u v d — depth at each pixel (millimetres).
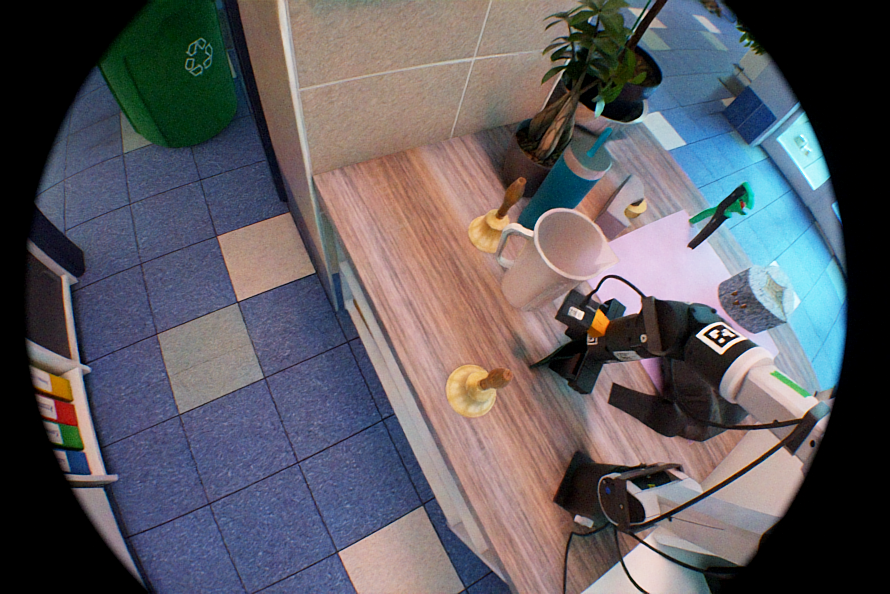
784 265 1954
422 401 547
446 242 664
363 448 1183
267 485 1086
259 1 484
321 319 1323
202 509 1019
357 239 632
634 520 380
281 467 1114
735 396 293
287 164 949
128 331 1171
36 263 949
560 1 552
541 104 804
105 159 1403
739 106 2324
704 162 2154
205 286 1287
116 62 1011
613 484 420
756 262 1899
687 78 2571
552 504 522
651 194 821
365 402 1241
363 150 673
